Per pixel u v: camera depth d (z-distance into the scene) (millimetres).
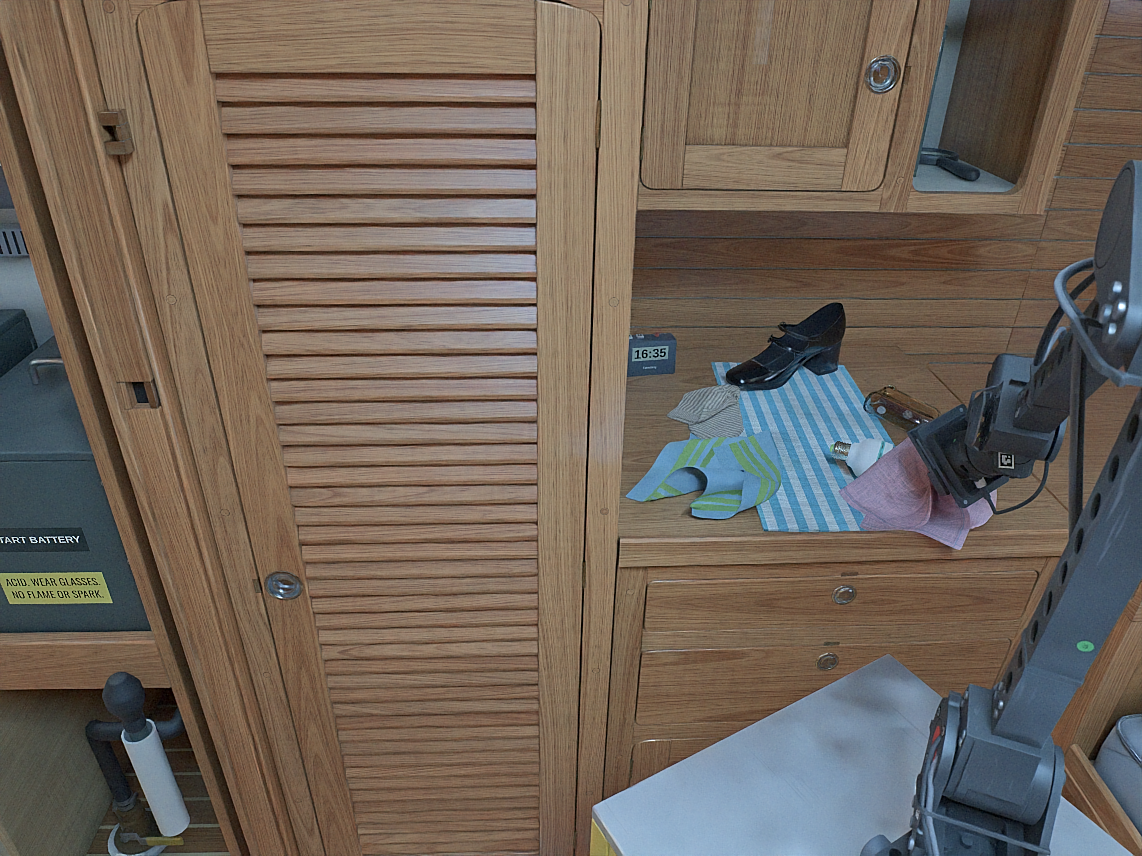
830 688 843
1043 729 526
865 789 737
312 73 697
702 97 996
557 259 780
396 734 1119
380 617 1010
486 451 895
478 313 813
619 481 915
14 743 1214
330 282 792
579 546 959
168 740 1623
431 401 865
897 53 974
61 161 681
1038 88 1070
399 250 771
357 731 1116
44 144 666
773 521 1030
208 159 716
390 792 1186
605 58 691
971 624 1083
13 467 892
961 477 925
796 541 978
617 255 781
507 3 666
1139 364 370
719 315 1488
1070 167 1379
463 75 704
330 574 966
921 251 1444
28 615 1001
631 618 1043
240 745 1062
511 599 1005
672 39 955
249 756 1074
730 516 1032
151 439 822
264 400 840
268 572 955
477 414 867
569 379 846
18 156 706
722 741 783
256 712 1063
